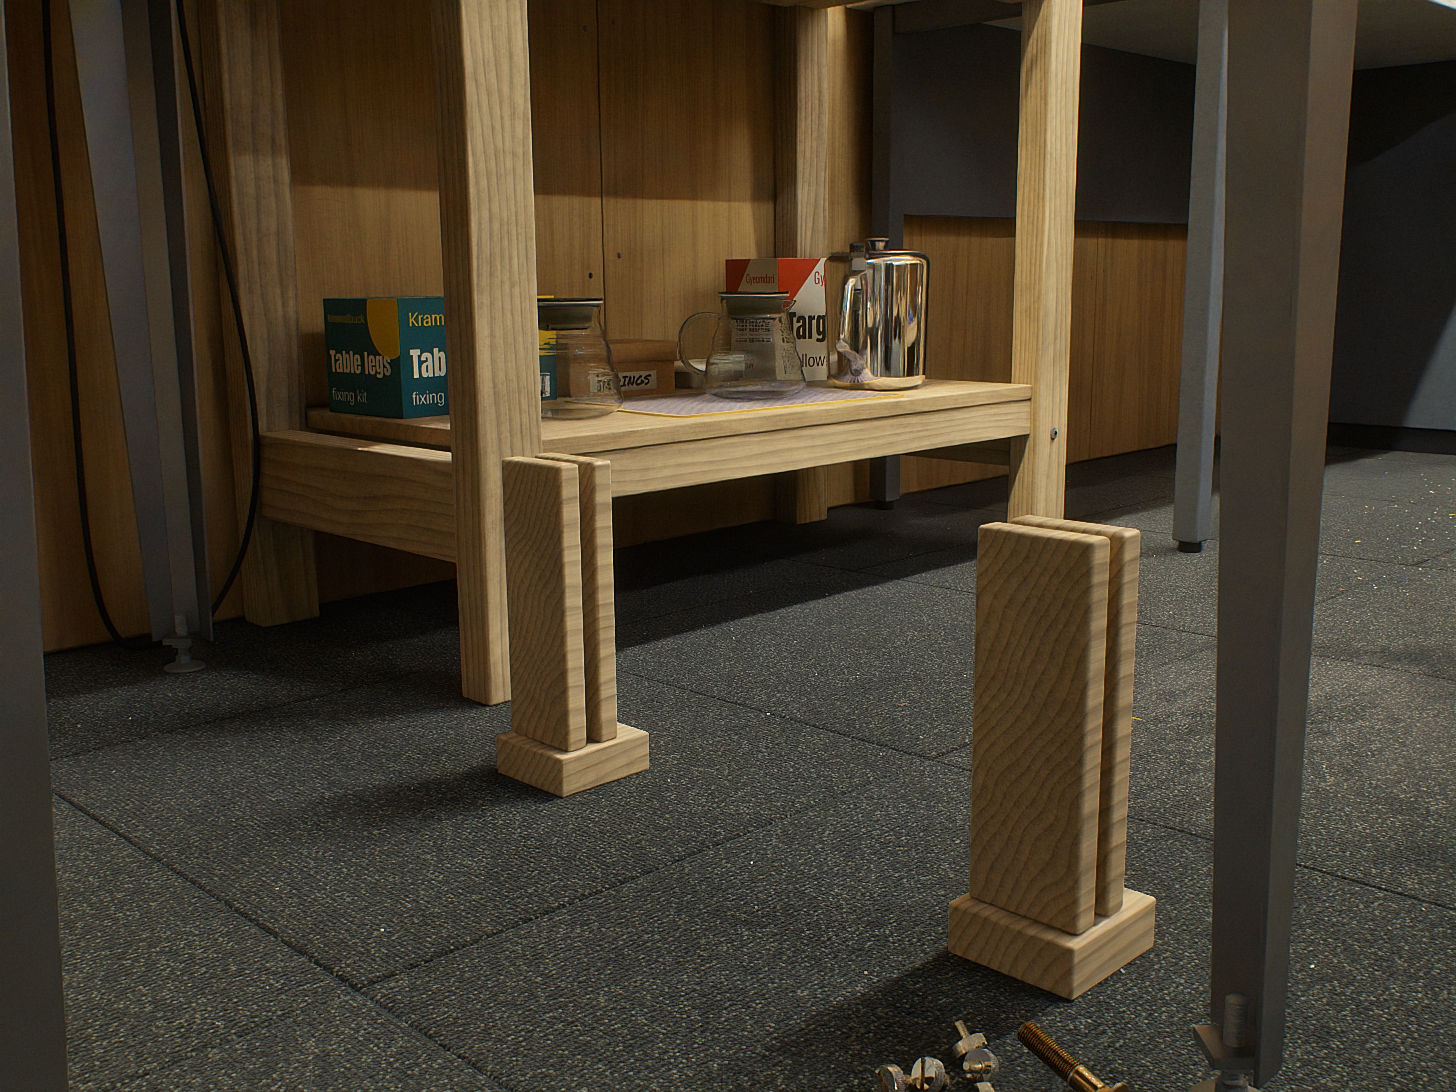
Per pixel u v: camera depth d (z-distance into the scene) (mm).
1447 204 2766
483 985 760
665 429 1364
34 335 1374
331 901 863
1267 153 588
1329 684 1291
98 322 1415
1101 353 2760
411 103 1630
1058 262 1787
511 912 846
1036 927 754
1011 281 2516
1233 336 609
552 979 765
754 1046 697
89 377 1416
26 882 229
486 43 1156
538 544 1023
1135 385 2868
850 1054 689
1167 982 756
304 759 1117
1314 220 536
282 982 765
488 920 836
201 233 1477
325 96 1555
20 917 230
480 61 1154
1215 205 1792
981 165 2310
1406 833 951
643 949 798
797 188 2031
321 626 1539
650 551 1935
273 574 1532
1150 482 2513
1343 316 2936
